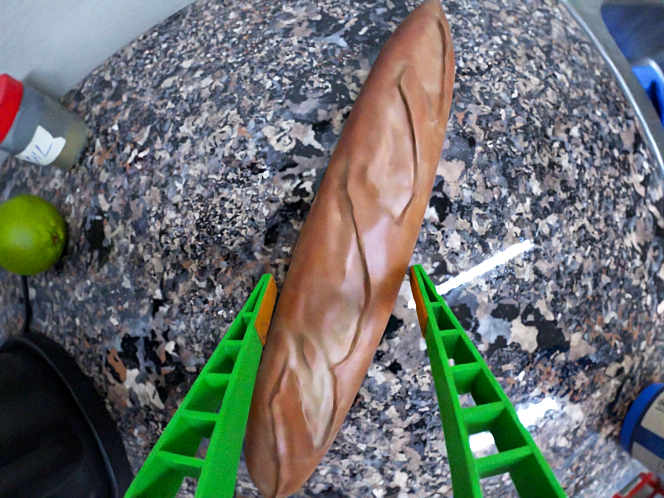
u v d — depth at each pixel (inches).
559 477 5.51
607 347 5.69
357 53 6.54
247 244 6.44
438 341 3.73
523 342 5.91
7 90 3.75
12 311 6.97
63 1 4.31
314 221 5.27
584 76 6.11
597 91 6.06
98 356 6.58
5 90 3.69
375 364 6.12
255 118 6.60
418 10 5.52
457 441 2.62
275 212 6.44
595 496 5.27
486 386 3.13
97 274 6.70
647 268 5.69
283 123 6.55
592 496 5.28
